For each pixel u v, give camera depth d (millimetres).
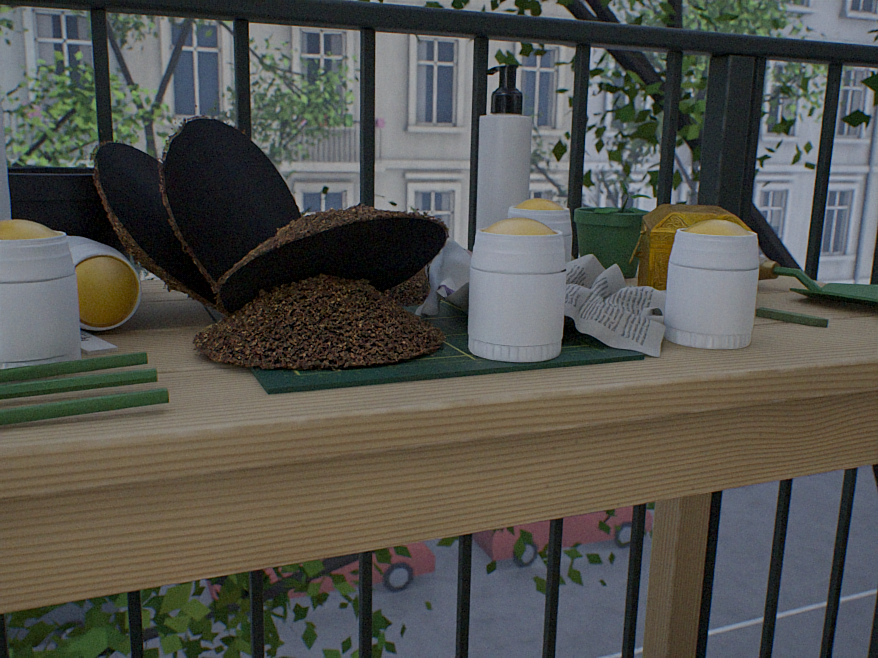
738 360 507
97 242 540
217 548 410
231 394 418
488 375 462
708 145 987
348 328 472
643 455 500
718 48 933
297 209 657
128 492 388
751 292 529
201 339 503
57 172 661
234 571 416
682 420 506
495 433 427
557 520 1003
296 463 417
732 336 530
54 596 385
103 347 491
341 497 430
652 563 997
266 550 420
